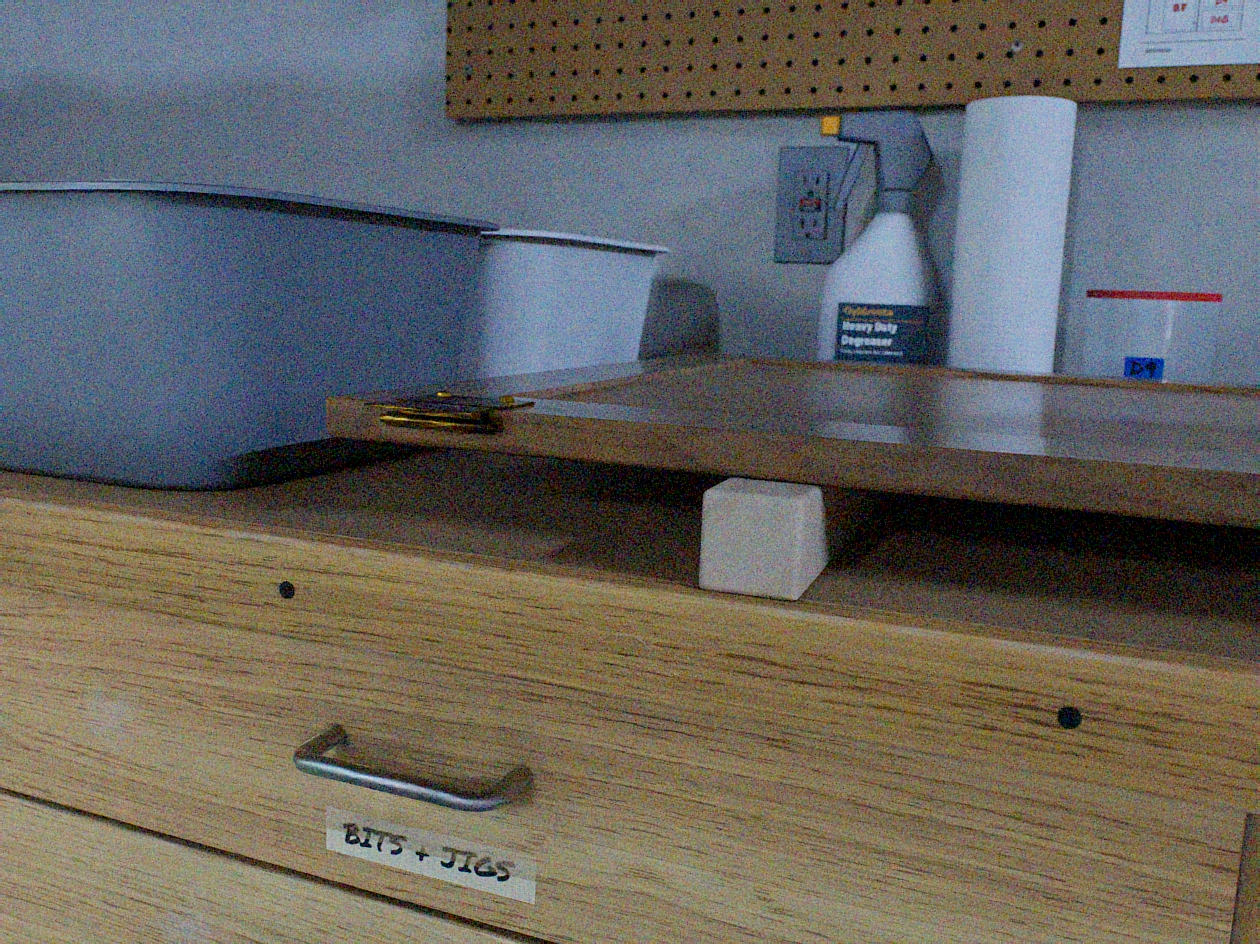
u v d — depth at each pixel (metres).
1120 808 0.385
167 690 0.550
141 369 0.541
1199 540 0.534
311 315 0.591
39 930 0.610
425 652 0.449
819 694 0.388
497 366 0.846
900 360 1.001
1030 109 0.911
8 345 0.572
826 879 0.430
